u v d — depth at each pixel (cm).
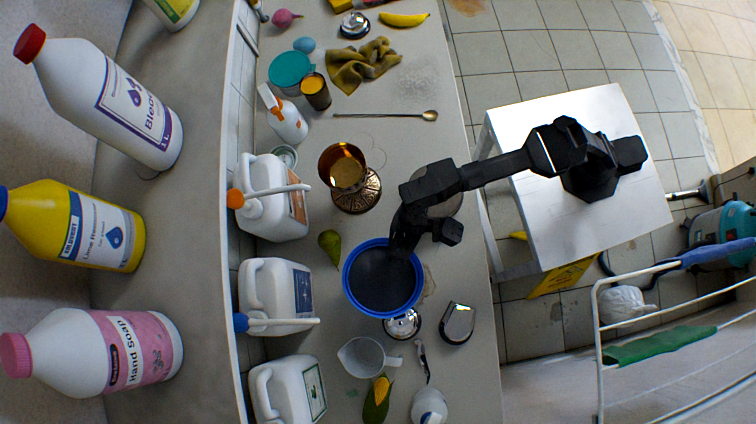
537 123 110.0
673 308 68.3
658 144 193.2
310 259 105.9
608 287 180.2
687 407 62.7
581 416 87.9
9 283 27.5
